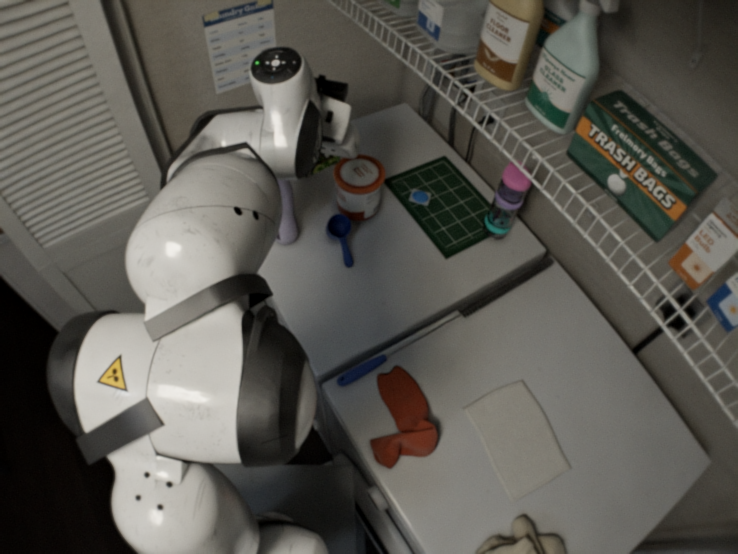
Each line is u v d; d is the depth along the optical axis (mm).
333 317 1033
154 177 1159
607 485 849
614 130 573
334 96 753
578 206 1142
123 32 880
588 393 960
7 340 1930
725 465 952
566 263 1279
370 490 893
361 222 1179
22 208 979
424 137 1367
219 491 322
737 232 465
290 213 1046
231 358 297
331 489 870
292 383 303
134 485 293
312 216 1182
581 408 941
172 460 300
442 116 1501
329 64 1380
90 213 1135
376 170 1106
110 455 303
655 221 579
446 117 1483
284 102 560
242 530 353
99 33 773
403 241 1154
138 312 1573
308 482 875
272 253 1116
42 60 742
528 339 1027
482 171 1451
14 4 646
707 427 980
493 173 1406
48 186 985
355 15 1274
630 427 918
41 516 1521
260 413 287
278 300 1049
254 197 365
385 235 1161
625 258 1065
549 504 830
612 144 587
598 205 1075
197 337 302
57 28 713
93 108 910
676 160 533
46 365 1887
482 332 1031
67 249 1161
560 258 1295
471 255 1143
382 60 1479
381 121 1396
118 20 849
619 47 810
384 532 963
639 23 738
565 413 935
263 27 1150
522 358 1001
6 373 1839
